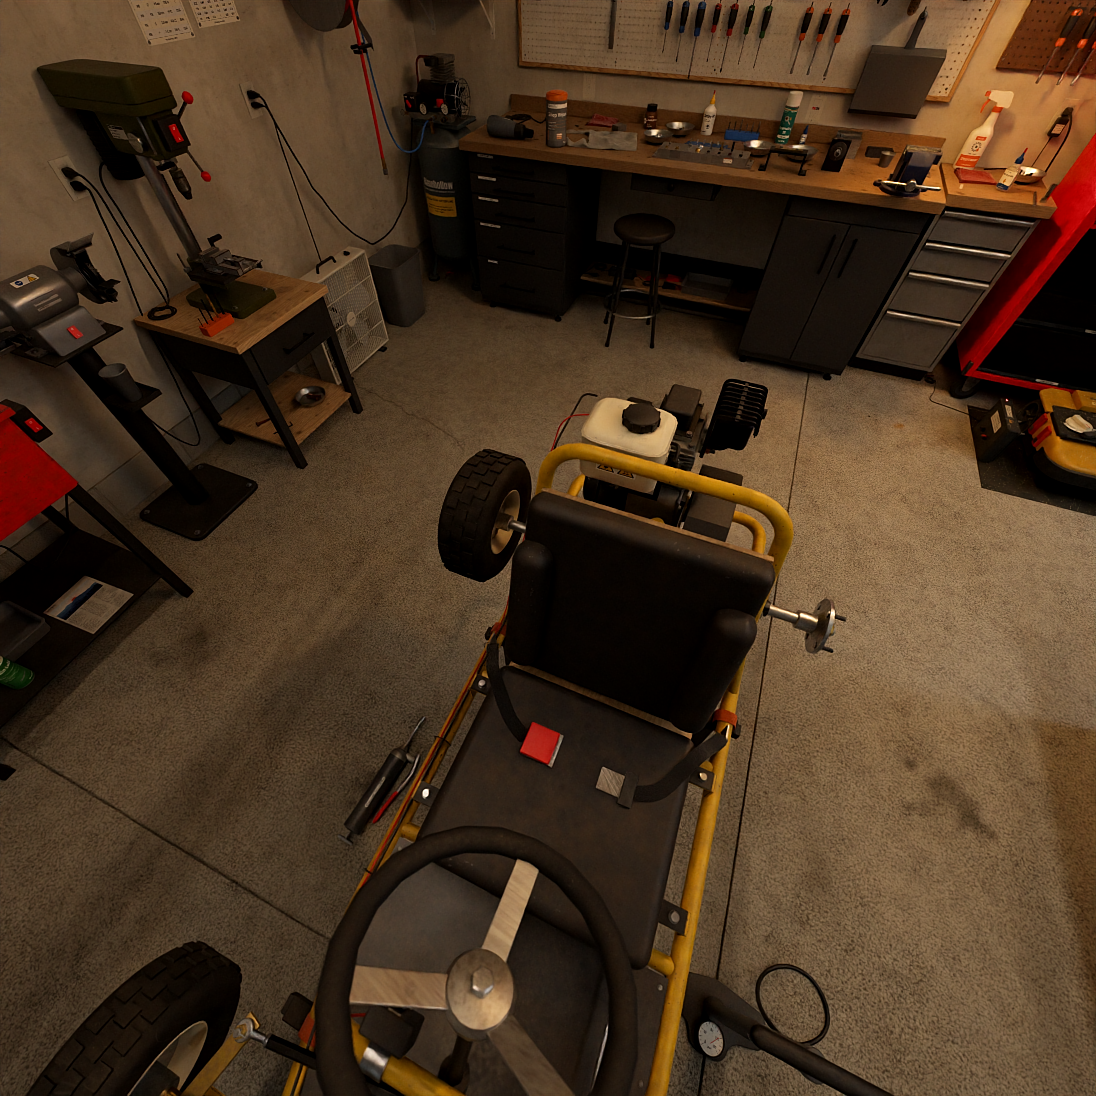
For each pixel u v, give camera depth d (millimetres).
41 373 1770
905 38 2154
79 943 1297
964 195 2124
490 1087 688
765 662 1776
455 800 803
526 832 775
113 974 1259
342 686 1721
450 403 2691
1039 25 1997
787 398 2716
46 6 1507
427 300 3386
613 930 470
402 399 2713
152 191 1909
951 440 2504
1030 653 1795
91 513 1532
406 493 2282
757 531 1300
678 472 696
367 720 1649
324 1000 375
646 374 2855
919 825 1461
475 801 802
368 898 448
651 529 704
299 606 1916
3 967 1268
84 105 1530
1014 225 2163
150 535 2132
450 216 3123
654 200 2998
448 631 1850
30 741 1609
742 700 1690
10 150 1531
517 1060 390
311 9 2096
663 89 2607
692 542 690
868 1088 699
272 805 1495
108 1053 598
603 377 2837
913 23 2116
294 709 1672
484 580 1257
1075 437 2186
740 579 665
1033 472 2355
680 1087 1139
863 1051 1174
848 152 2346
